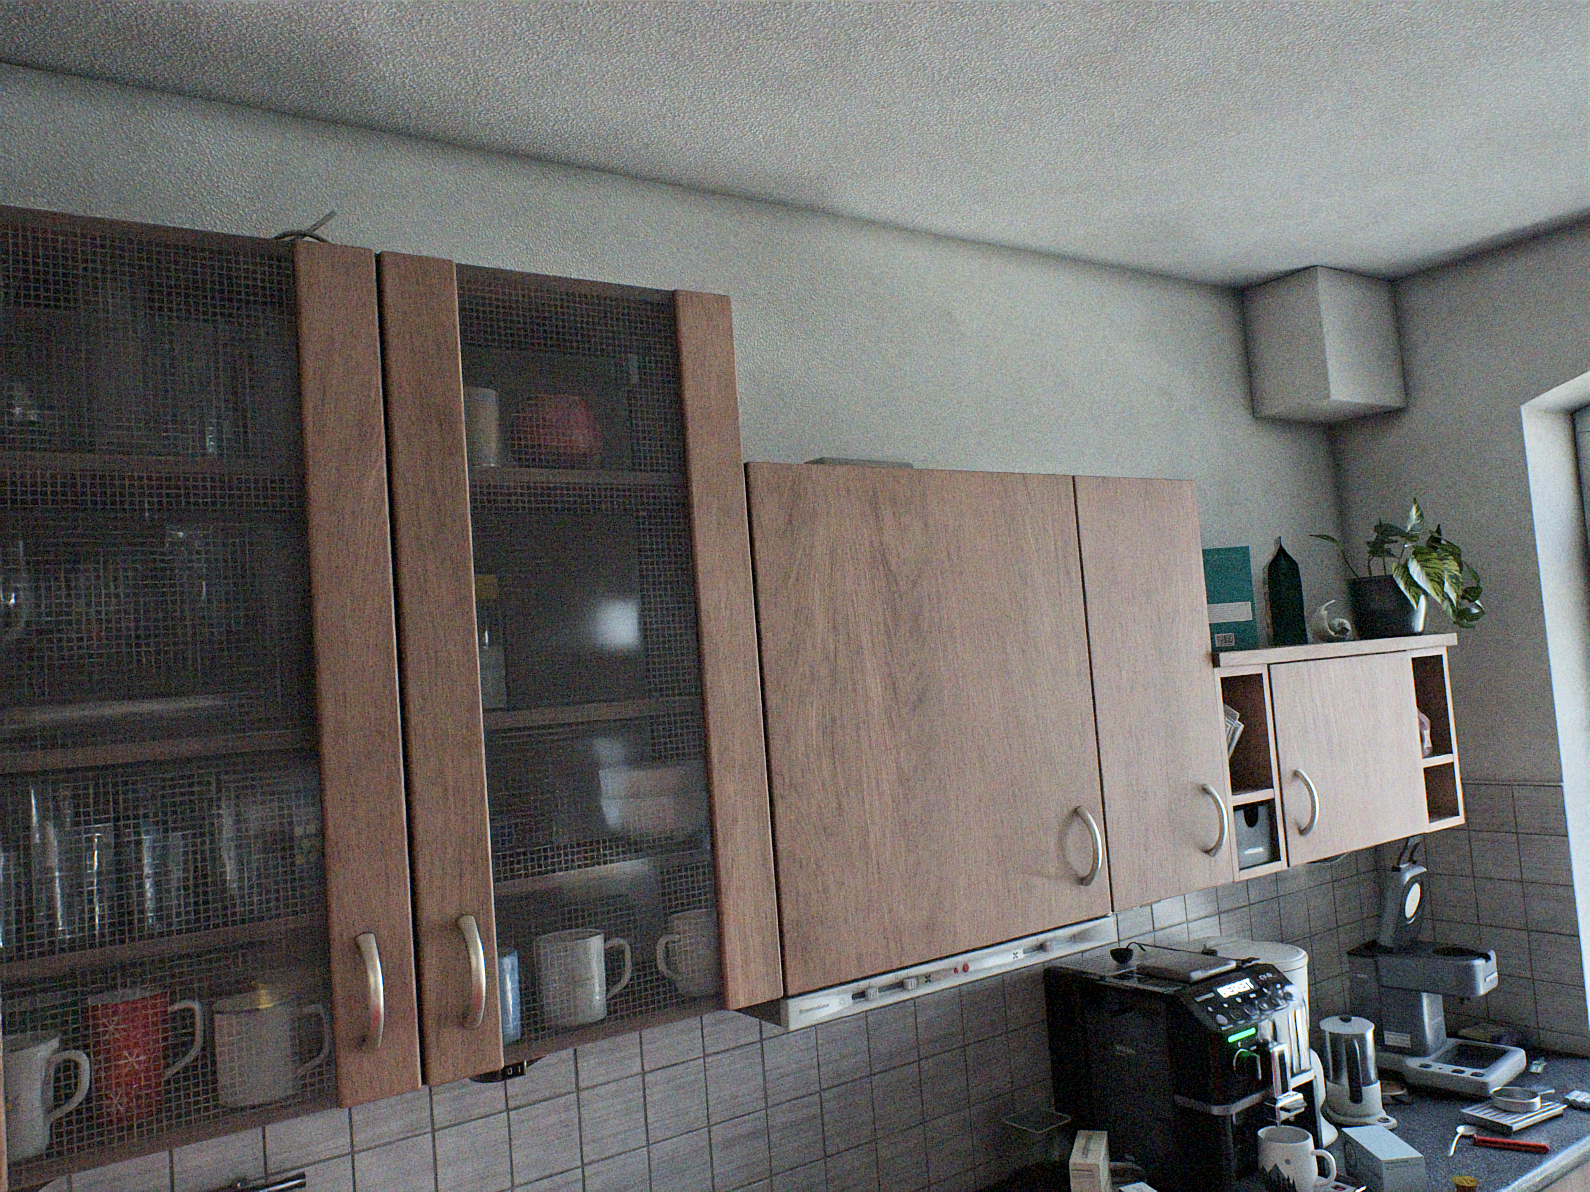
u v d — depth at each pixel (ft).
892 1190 6.590
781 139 5.987
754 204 6.726
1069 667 6.167
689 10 4.771
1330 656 7.391
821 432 6.836
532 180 5.986
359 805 4.166
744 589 5.121
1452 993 7.916
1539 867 8.476
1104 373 8.225
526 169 5.973
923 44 5.172
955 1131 6.870
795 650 5.237
